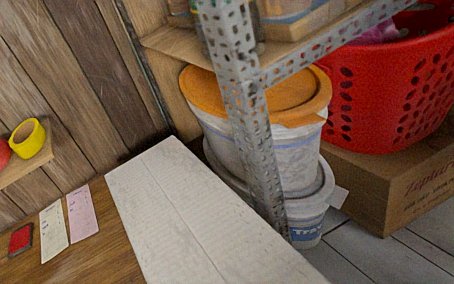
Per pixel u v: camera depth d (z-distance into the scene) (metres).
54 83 0.563
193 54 0.371
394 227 0.490
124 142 0.686
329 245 0.535
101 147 0.662
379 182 0.435
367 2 0.269
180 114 0.667
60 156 0.645
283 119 0.344
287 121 0.340
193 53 0.374
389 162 0.438
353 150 0.478
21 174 0.443
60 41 0.529
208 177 0.417
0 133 0.583
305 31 0.272
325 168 0.460
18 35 0.506
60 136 0.621
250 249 0.308
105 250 0.500
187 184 0.425
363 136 0.442
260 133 0.307
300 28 0.269
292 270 0.274
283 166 0.414
